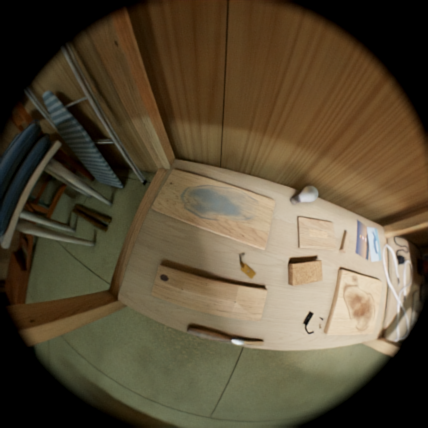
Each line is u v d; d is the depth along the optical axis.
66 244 0.551
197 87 0.230
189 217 0.358
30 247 0.473
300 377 0.308
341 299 0.259
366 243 0.330
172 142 0.437
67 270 0.496
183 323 0.277
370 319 0.213
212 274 0.323
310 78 0.140
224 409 0.260
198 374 0.352
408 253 0.288
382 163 0.194
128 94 0.191
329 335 0.236
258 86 0.197
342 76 0.105
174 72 0.198
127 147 0.514
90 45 0.100
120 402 0.228
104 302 0.250
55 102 0.192
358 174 0.274
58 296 0.432
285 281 0.311
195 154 0.474
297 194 0.402
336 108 0.165
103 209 0.628
